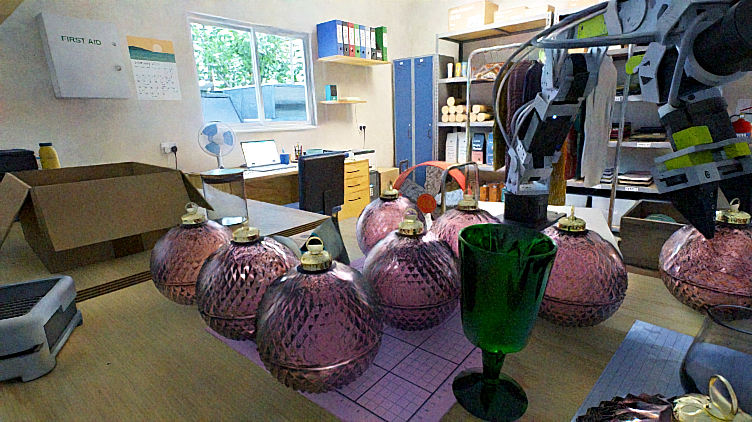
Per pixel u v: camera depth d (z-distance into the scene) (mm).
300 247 751
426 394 344
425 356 397
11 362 379
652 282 557
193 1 2945
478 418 320
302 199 2639
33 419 340
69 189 656
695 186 405
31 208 659
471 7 3983
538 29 4006
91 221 658
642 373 368
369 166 4057
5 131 2271
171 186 763
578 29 622
